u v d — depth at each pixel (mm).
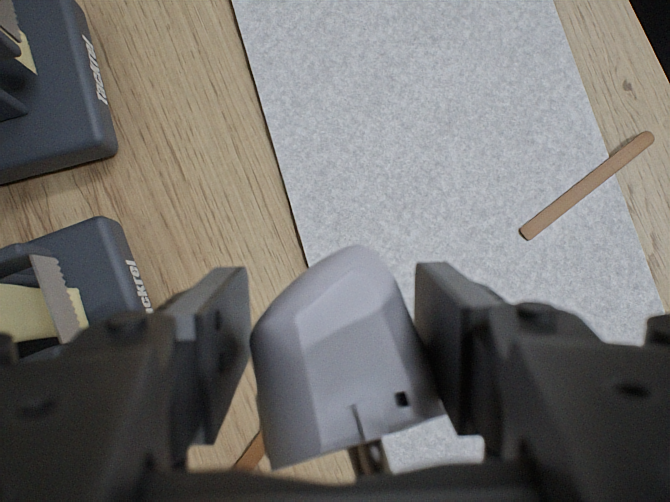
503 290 278
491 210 283
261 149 284
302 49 288
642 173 296
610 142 297
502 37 296
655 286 283
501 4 298
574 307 279
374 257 94
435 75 291
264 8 289
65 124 249
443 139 286
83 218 274
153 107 283
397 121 286
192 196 279
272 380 82
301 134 282
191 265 274
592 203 287
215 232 277
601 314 280
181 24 290
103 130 254
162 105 284
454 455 266
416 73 290
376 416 74
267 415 83
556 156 289
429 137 286
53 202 274
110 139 260
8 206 272
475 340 66
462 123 288
